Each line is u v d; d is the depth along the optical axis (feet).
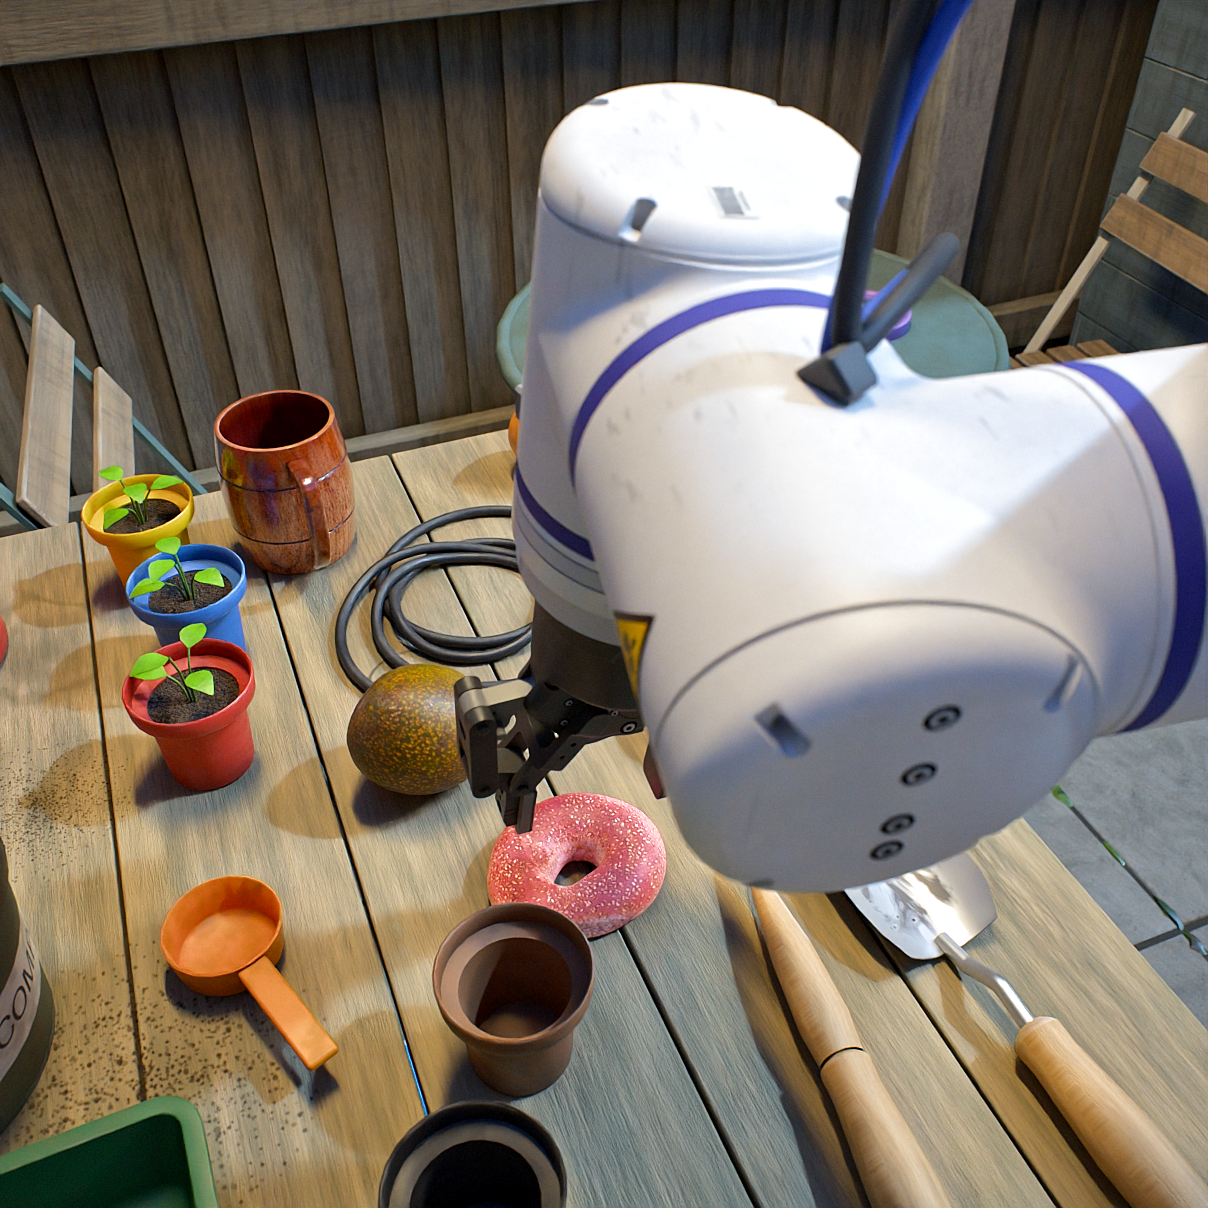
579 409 1.085
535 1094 1.821
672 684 0.879
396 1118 1.794
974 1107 1.799
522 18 5.065
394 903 2.091
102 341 5.206
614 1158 1.745
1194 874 5.496
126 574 2.680
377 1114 1.799
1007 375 0.998
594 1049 1.877
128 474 4.268
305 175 5.127
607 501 1.012
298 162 5.082
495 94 5.229
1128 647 0.913
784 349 0.974
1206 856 5.574
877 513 0.852
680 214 1.046
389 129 5.124
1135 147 6.301
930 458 0.897
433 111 5.172
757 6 5.419
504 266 5.730
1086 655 0.878
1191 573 0.902
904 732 0.816
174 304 5.233
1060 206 6.778
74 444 5.439
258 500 2.639
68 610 2.710
